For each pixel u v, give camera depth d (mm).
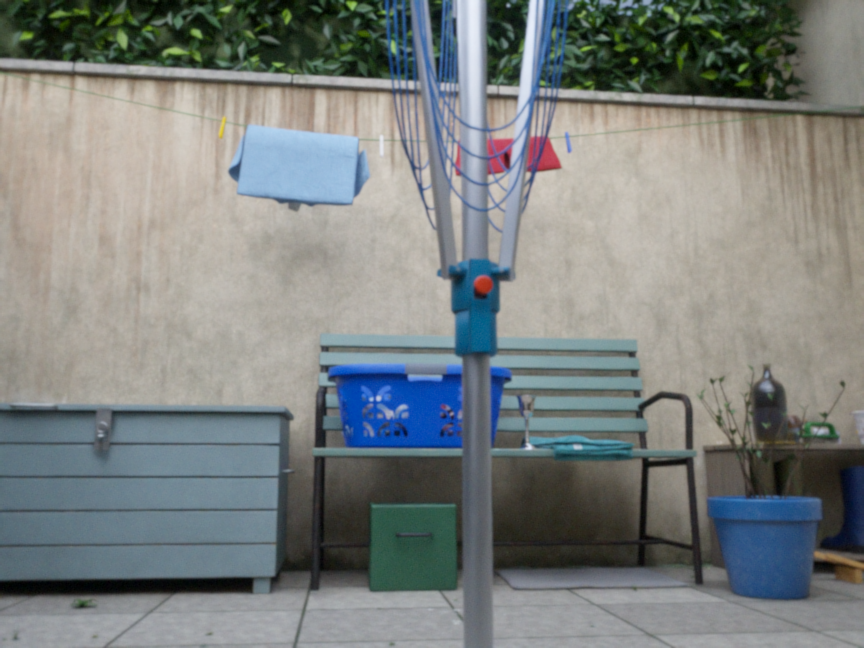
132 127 3097
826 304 3296
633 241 3249
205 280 3024
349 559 2904
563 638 1758
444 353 3078
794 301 3282
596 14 3812
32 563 2294
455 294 1246
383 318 3075
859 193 3405
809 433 2916
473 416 1213
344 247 3108
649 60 3894
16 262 2956
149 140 3095
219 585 2527
